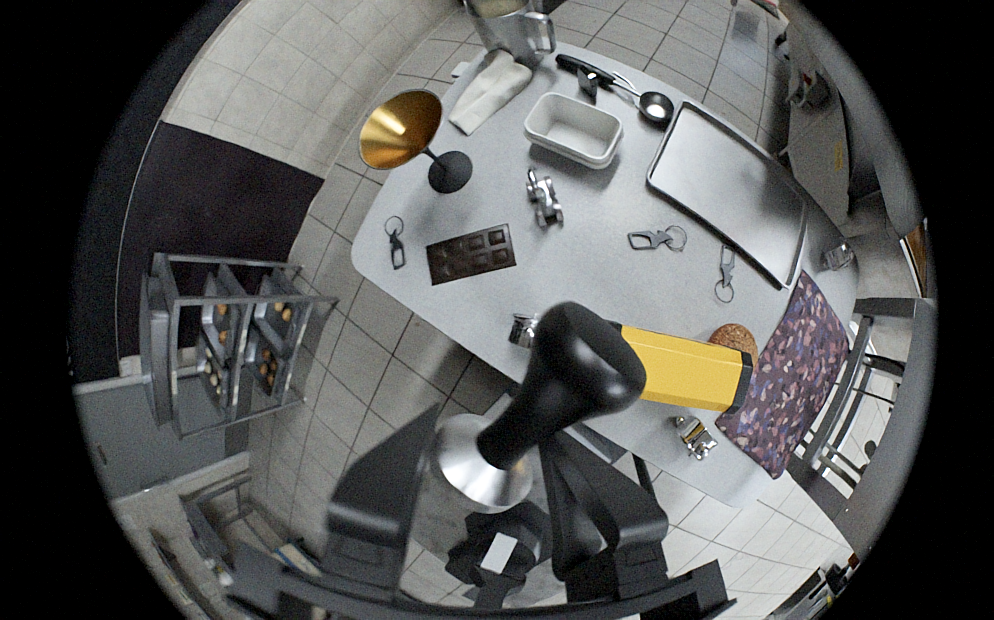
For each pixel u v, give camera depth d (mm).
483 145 464
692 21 875
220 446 1416
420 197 492
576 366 92
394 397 1351
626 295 428
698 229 396
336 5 647
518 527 535
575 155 383
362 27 877
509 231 461
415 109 336
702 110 357
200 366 972
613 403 94
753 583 908
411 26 1091
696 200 391
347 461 1455
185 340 953
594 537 103
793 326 348
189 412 1076
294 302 1214
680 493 1076
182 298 569
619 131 354
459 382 1275
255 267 1276
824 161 409
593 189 430
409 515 97
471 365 1260
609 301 434
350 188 1368
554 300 452
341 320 1403
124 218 354
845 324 314
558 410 104
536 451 566
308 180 1303
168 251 691
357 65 1057
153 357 497
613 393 92
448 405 1292
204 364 960
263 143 924
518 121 449
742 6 680
